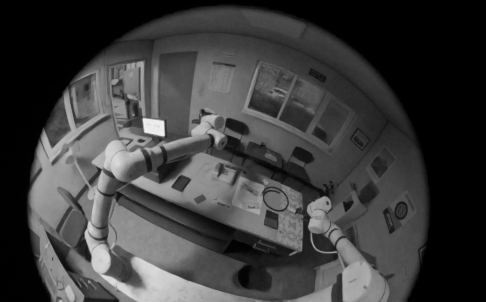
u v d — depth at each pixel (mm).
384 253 952
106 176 463
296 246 966
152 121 895
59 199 1034
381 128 1139
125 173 425
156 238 1643
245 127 2311
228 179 1147
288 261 1854
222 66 1545
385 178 1192
